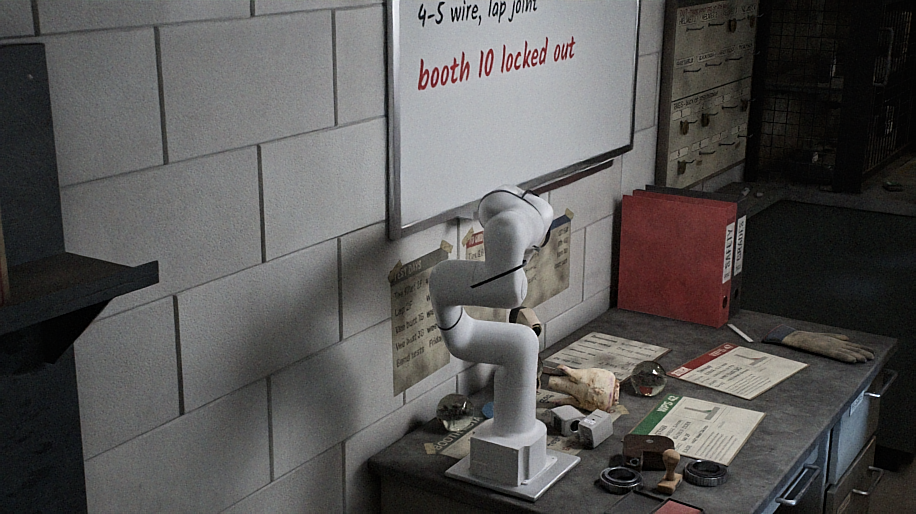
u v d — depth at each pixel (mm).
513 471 2179
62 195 1613
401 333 2371
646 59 3179
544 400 2593
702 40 3412
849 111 3752
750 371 2765
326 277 2138
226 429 1973
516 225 1998
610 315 3146
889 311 3833
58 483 1658
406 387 2419
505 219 2000
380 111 2197
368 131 2174
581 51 2823
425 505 2283
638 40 3076
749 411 2544
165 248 1789
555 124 2771
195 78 1787
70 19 1581
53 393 1624
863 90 3714
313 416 2172
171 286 1813
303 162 2031
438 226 2430
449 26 2325
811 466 2456
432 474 2251
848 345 2899
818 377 2741
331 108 2071
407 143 2266
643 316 3141
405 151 2265
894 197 3778
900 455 3989
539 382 2581
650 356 2845
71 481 1677
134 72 1685
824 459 2716
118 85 1665
